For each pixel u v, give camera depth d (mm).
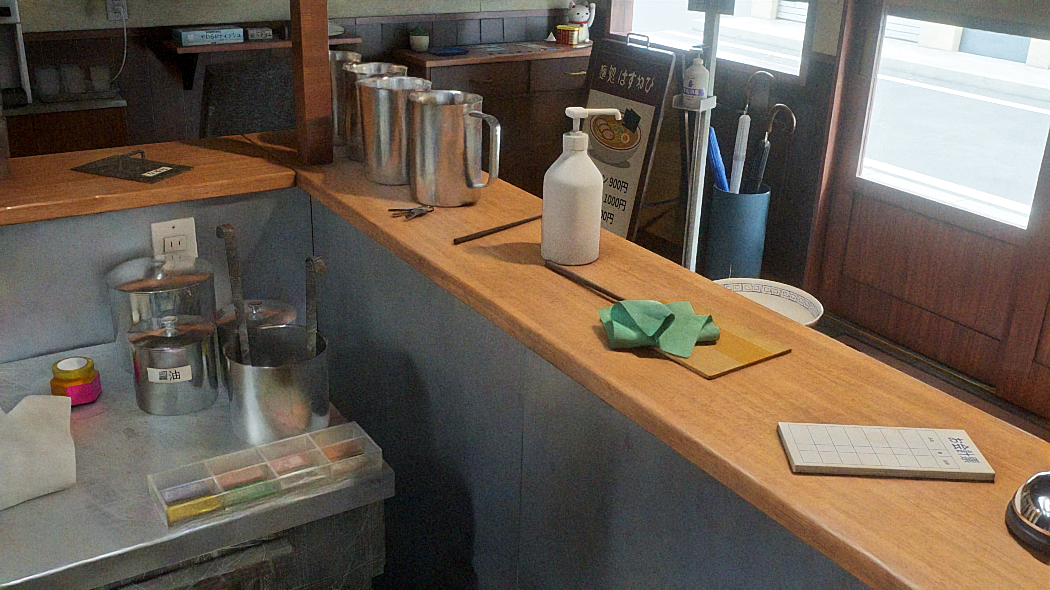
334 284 1733
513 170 4445
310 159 1726
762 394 1005
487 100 4264
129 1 3641
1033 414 3197
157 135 3858
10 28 3281
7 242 1510
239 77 2730
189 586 1173
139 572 1158
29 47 3515
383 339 1591
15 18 3191
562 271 1291
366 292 1615
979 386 3360
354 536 1324
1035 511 776
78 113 3381
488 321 1282
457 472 1445
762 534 911
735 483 884
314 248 1786
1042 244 3064
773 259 4026
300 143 1738
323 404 1380
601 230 1465
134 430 1382
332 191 1601
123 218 1592
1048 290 3074
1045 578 746
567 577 1229
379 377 1634
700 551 994
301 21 1636
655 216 4256
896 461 879
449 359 1400
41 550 1132
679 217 4126
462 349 1360
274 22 3948
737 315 1190
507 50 4338
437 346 1425
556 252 1322
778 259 4002
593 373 1045
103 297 1617
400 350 1541
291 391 1327
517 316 1166
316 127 1712
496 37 4518
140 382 1409
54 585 1106
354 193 1595
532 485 1262
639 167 3878
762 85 3905
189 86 3826
